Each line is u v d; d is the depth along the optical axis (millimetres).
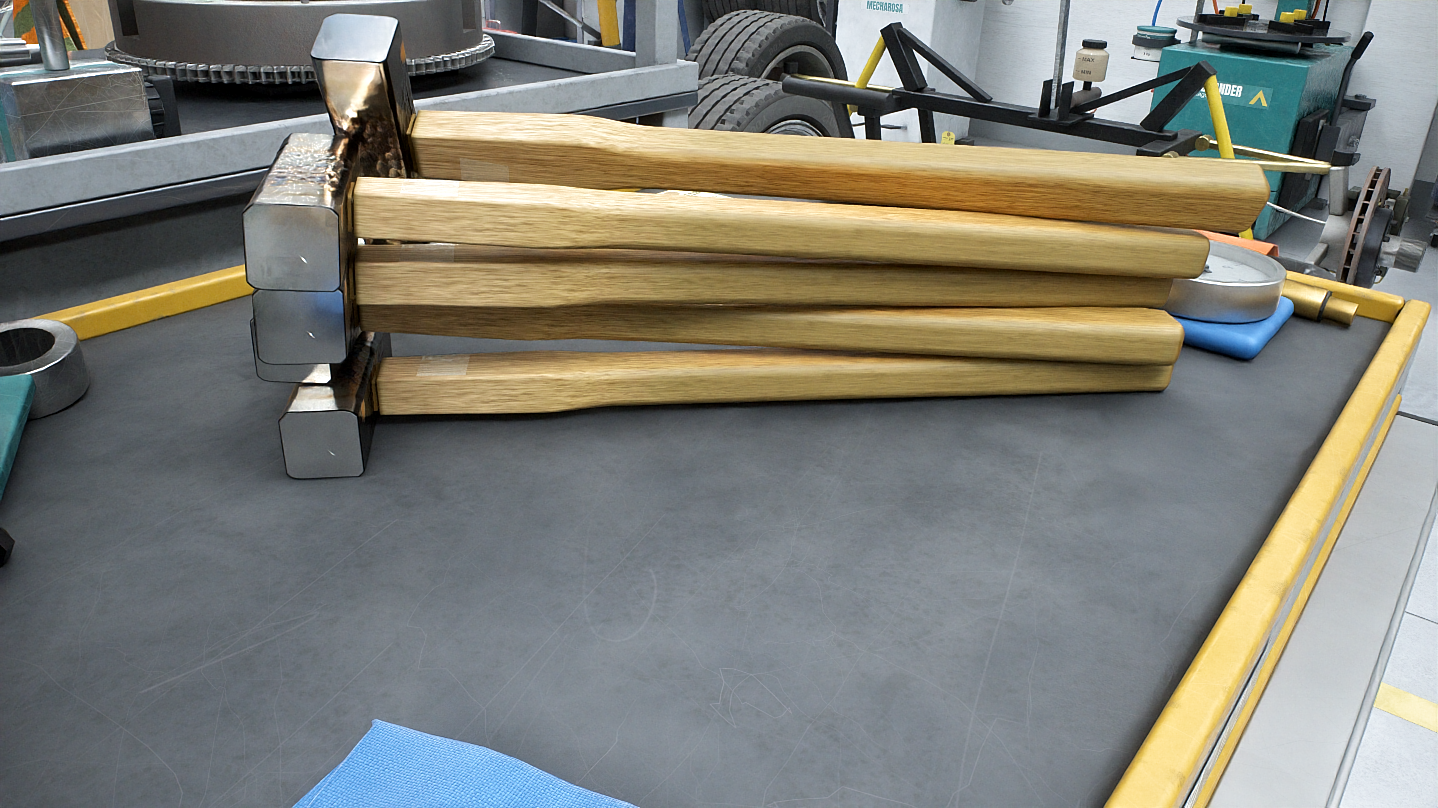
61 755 235
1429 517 415
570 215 338
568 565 311
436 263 344
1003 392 422
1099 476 371
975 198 390
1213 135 3580
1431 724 1492
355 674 265
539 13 6334
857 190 388
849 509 345
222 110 700
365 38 345
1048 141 4908
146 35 723
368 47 343
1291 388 446
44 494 334
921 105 2662
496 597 295
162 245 569
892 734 253
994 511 347
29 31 1147
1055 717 260
